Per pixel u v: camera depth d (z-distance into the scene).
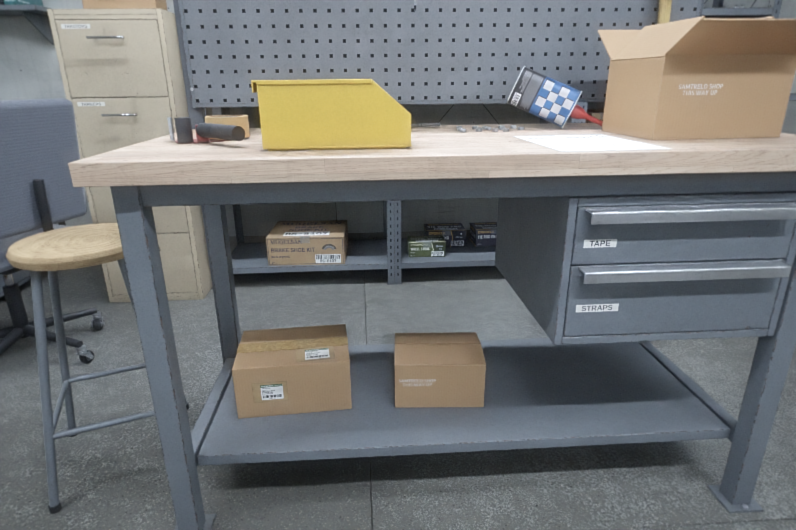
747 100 1.095
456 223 3.055
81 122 2.262
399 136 0.998
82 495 1.357
